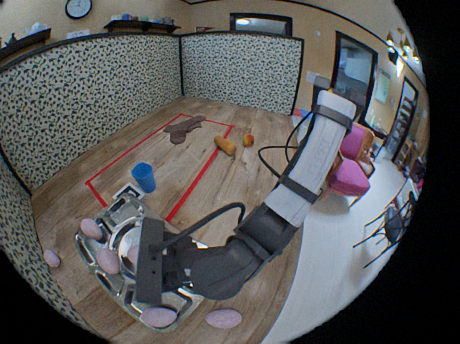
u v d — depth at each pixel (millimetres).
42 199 257
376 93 844
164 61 1018
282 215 125
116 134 752
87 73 514
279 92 905
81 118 543
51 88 353
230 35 883
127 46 681
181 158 580
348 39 899
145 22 1139
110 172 487
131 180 463
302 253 565
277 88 903
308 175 122
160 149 634
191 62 1157
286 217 120
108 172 485
